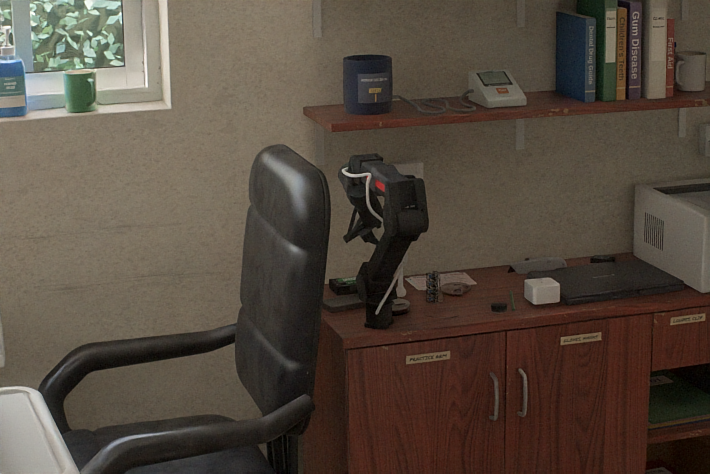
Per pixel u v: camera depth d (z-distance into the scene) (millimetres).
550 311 3595
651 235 3925
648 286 3694
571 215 4032
